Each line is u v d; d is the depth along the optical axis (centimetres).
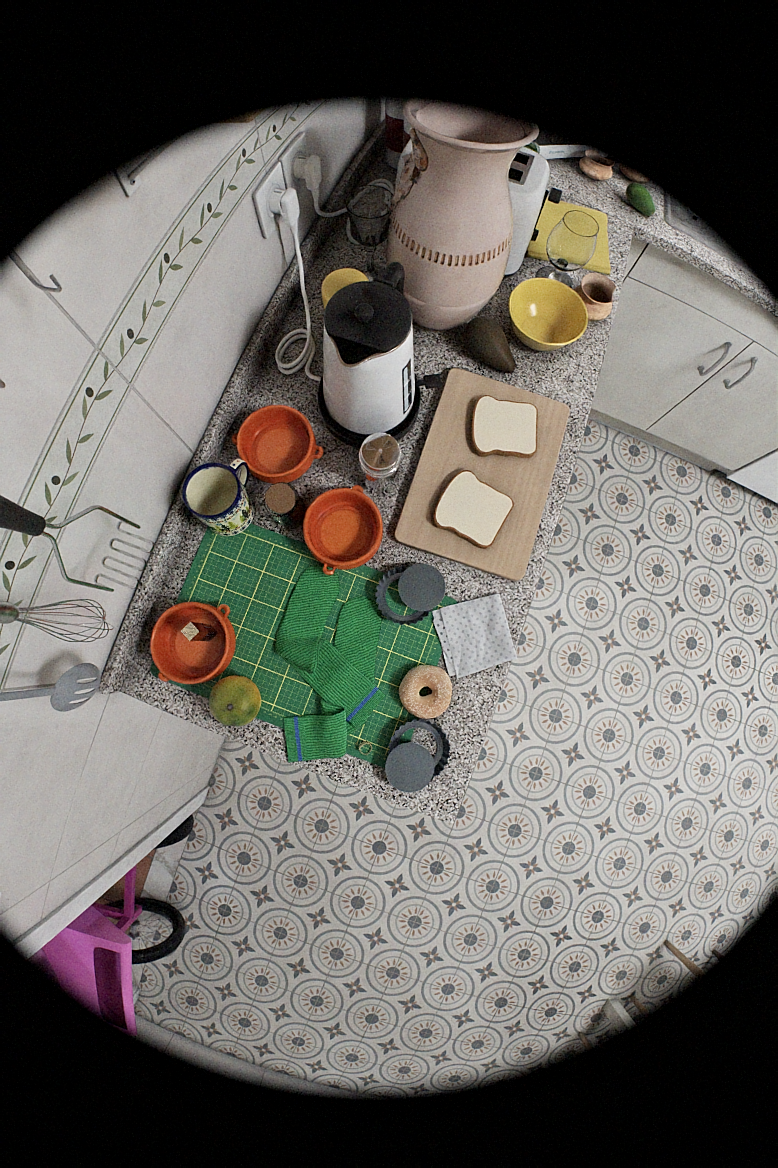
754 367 103.7
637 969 147.0
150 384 53.8
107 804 82.4
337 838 153.9
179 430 64.2
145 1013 145.0
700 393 125.9
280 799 155.5
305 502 74.7
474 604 72.3
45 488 43.6
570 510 167.1
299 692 70.9
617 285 79.9
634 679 160.0
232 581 72.9
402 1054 143.8
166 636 71.0
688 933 148.4
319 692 70.1
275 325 76.4
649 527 166.4
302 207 69.8
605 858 152.6
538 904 150.9
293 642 70.2
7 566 42.1
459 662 71.3
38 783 58.2
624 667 160.5
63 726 60.8
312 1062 143.2
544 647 161.4
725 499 167.9
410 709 68.5
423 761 67.8
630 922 149.5
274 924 150.2
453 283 62.0
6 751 49.8
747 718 158.0
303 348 78.0
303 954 148.9
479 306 68.7
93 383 44.5
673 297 99.3
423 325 75.6
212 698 65.3
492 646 71.4
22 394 36.3
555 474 75.3
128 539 62.0
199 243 50.4
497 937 149.5
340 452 75.7
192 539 74.0
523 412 73.5
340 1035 144.9
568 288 72.6
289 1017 145.8
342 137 69.5
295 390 77.0
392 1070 142.7
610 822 154.1
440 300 65.5
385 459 65.5
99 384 45.4
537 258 80.4
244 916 150.5
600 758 156.8
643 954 147.8
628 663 160.6
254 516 74.5
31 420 38.6
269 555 73.4
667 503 167.5
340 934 149.9
